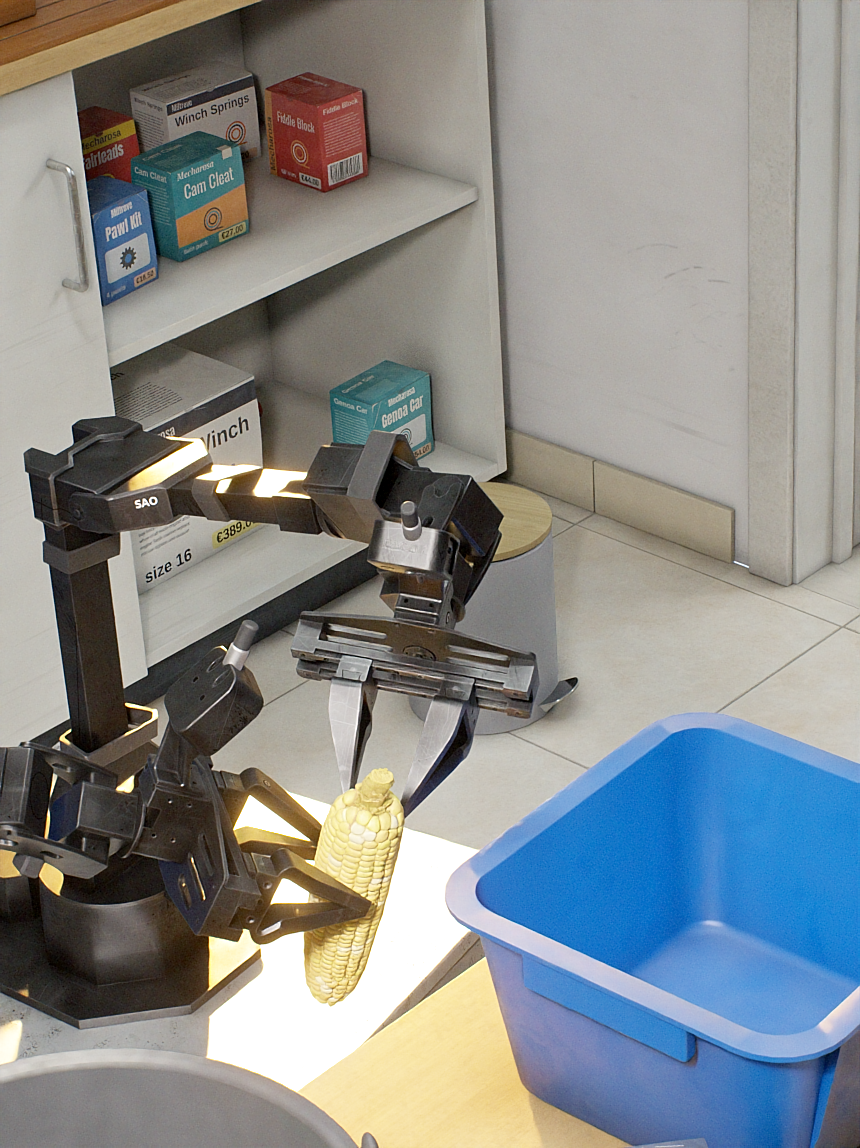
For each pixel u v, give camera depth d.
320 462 1.786
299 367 3.990
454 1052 1.784
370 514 1.765
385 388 3.718
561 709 3.401
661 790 1.824
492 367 3.700
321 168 3.576
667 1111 1.645
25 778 1.522
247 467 1.888
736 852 1.845
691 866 1.859
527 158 3.667
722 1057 1.579
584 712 3.392
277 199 3.579
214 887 1.520
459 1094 1.747
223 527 3.588
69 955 2.133
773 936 1.846
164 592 3.511
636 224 3.576
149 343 3.235
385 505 1.767
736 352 3.543
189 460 1.915
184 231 3.404
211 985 2.120
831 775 1.772
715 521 3.678
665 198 3.523
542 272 3.733
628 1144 1.698
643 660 3.490
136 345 3.220
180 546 3.538
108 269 3.298
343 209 3.537
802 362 3.482
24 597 3.170
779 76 3.297
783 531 3.592
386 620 1.682
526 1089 1.748
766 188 3.380
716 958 1.845
